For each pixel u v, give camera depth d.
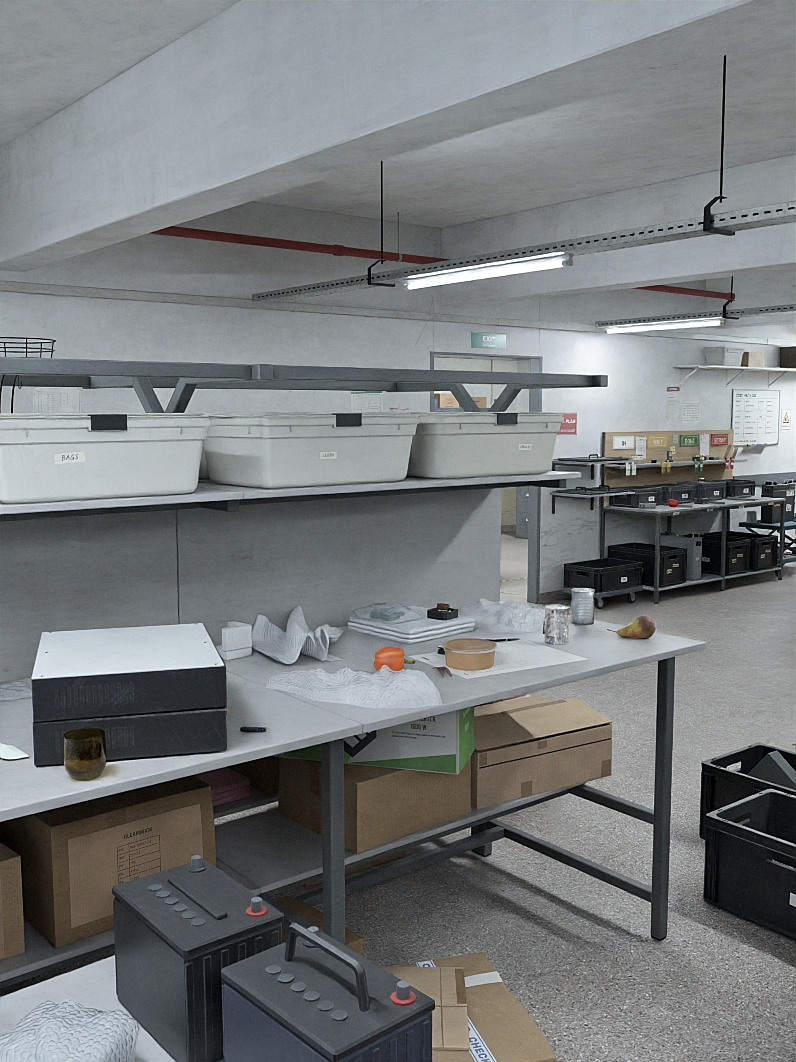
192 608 3.031
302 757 3.131
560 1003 2.953
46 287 6.134
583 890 3.651
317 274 7.373
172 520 2.967
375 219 7.652
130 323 6.523
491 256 5.150
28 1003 1.734
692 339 10.195
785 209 3.908
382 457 2.986
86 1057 1.481
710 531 10.656
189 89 3.894
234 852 2.964
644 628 3.161
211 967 1.553
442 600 3.650
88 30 3.857
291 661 2.854
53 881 2.415
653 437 9.821
